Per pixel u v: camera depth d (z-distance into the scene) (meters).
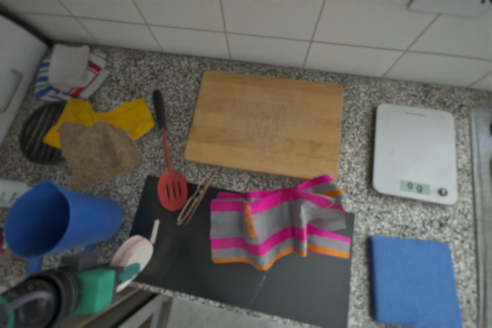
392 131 0.477
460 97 0.505
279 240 0.435
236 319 0.559
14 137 0.556
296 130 0.488
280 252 0.434
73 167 0.518
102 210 0.421
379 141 0.473
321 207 0.398
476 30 0.373
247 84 0.524
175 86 0.562
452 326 0.387
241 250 0.444
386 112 0.488
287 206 0.454
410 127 0.476
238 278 0.440
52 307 0.232
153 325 1.017
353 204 0.462
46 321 0.224
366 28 0.410
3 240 0.428
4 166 0.538
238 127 0.498
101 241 0.477
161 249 0.464
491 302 0.401
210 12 0.440
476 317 0.399
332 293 0.423
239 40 0.498
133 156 0.516
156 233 0.472
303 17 0.412
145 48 0.588
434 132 0.470
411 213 0.450
